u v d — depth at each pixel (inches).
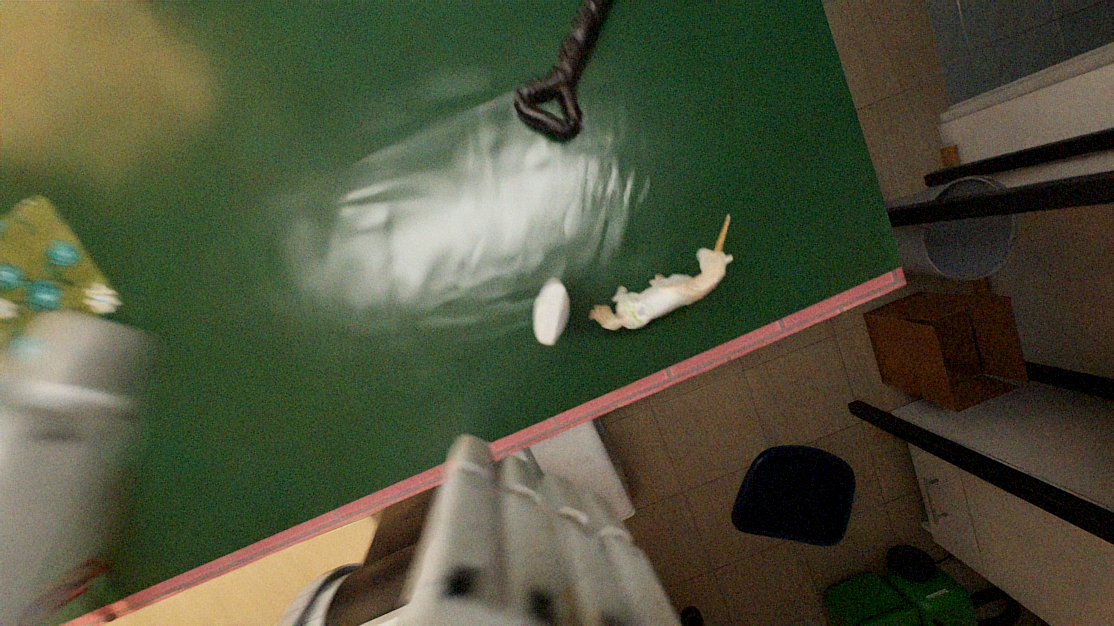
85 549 17.08
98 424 2.34
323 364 16.40
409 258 15.97
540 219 15.96
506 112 15.39
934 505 45.47
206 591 49.82
